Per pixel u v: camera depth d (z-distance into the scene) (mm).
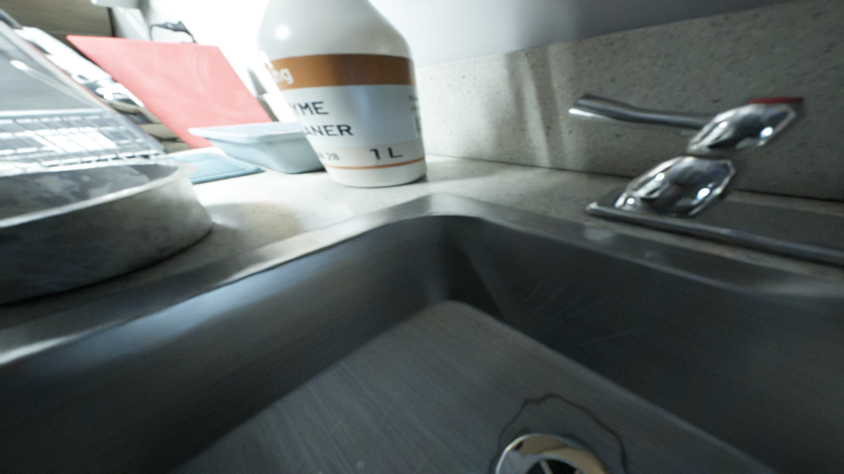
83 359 81
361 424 174
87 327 79
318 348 178
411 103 160
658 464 148
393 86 142
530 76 185
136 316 84
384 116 153
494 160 267
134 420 112
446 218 150
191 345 105
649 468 146
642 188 118
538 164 238
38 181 137
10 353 72
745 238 100
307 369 189
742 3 119
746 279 85
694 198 107
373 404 185
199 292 93
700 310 96
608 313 132
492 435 164
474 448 159
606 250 105
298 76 129
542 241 123
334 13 112
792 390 96
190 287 95
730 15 115
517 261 150
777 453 130
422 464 153
